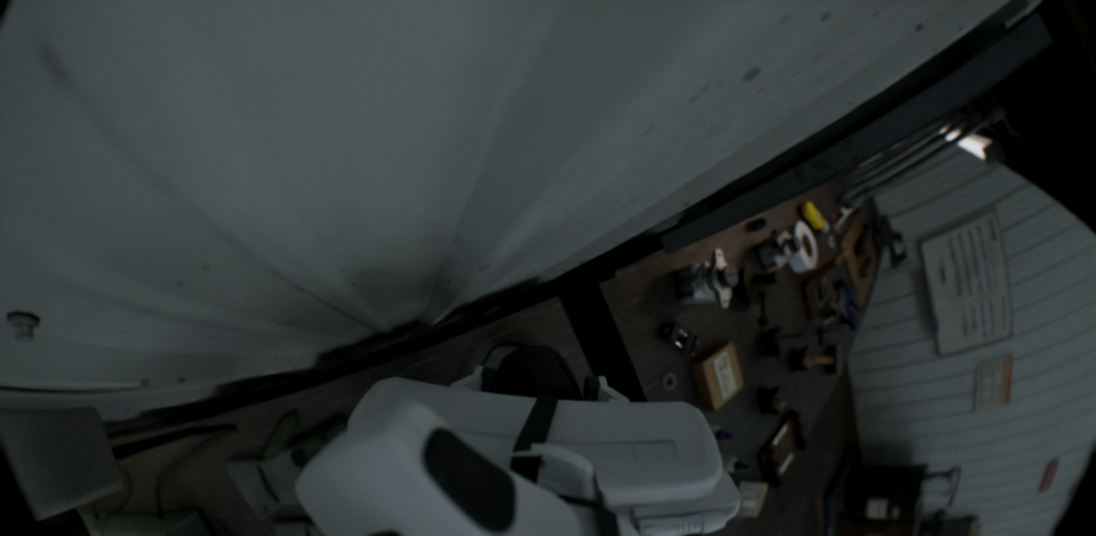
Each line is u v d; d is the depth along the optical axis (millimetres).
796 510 1687
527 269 467
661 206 340
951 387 1250
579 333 870
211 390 337
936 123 400
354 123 55
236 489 268
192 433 185
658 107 59
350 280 152
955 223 1251
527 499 77
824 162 272
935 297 1457
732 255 767
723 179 272
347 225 95
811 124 188
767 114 155
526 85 65
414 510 59
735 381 608
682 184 302
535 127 73
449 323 1171
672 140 143
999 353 827
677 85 52
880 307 1964
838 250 1109
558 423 163
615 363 759
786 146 213
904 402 1697
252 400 875
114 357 58
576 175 80
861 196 306
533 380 217
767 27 74
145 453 190
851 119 296
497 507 67
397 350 1196
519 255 308
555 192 87
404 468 61
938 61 165
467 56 53
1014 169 214
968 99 115
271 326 161
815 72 120
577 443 151
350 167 68
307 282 113
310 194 69
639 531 110
